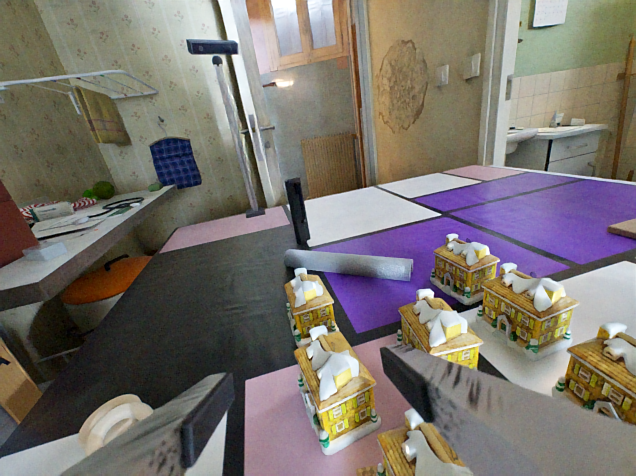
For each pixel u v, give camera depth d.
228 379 0.083
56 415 0.275
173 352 0.334
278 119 3.230
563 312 0.244
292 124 3.225
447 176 0.934
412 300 0.357
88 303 0.904
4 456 0.243
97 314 0.913
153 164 1.715
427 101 1.399
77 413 0.274
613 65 1.660
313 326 0.306
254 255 0.567
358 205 0.781
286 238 0.628
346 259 0.436
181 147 1.714
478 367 0.253
